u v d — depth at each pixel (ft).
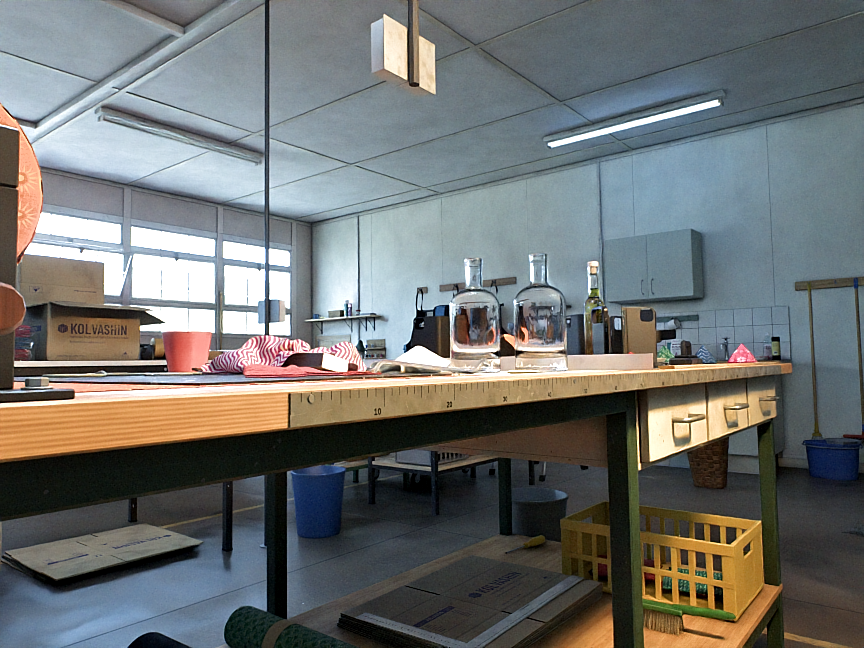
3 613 7.843
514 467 18.137
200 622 7.476
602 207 21.237
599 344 5.394
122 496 1.364
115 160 20.901
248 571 9.306
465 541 10.698
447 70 14.831
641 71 15.032
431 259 25.819
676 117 17.920
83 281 10.760
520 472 17.301
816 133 17.386
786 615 7.422
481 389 2.143
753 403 5.604
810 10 12.501
